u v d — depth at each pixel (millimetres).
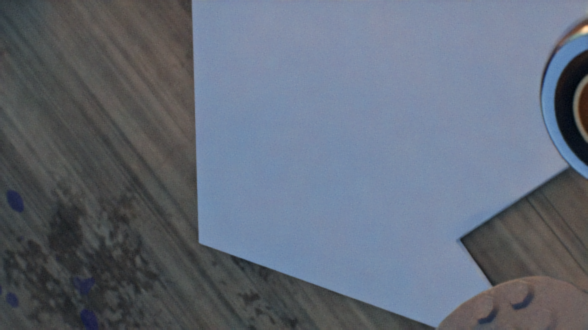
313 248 385
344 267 381
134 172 412
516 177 343
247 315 408
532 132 337
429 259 365
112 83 405
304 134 373
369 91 358
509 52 333
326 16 357
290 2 361
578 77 272
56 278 446
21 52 421
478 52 337
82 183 426
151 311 428
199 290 415
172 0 383
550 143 335
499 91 338
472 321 168
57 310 451
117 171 416
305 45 363
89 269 437
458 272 362
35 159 433
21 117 430
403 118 355
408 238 367
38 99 423
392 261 372
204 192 399
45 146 429
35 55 418
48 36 412
